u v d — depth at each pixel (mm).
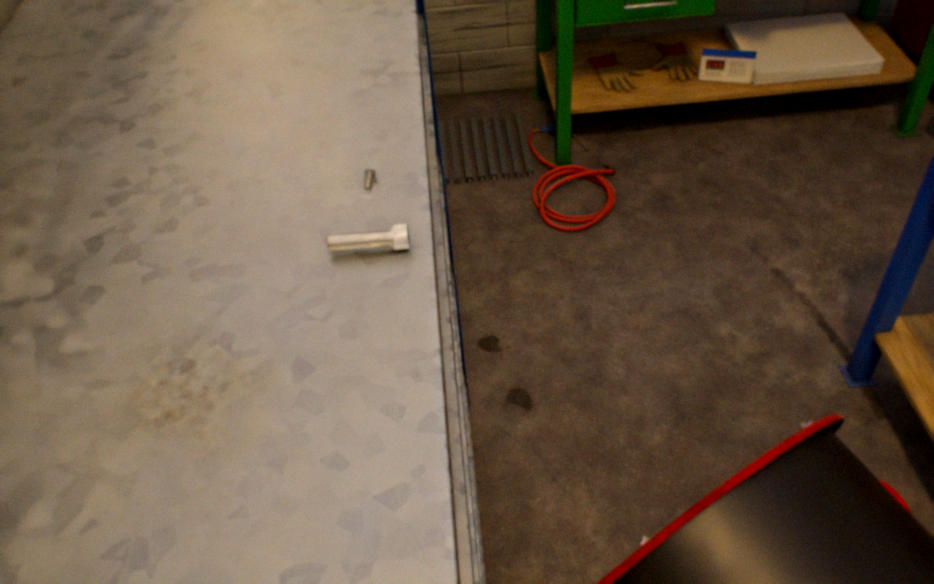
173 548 444
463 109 3442
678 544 1139
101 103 768
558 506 2121
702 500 1131
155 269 603
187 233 630
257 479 472
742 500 1153
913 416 2263
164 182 677
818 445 1255
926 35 3240
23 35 872
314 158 691
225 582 429
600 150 3194
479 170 3100
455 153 3184
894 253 2050
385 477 469
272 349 542
